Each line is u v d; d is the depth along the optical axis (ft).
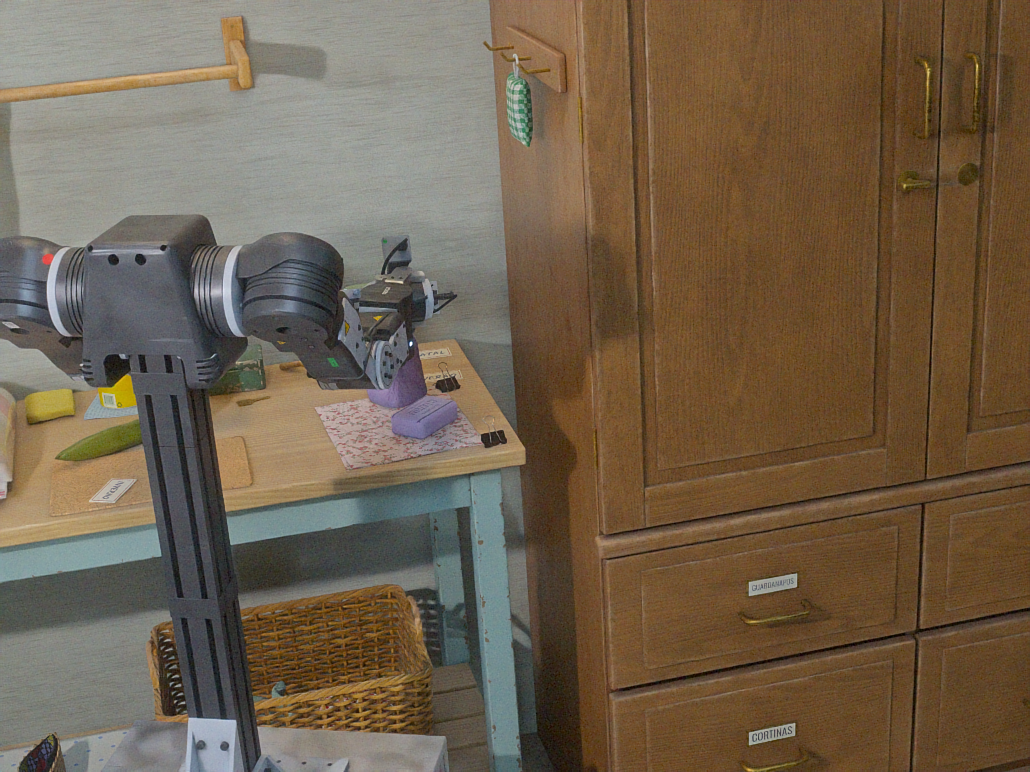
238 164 7.845
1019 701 8.155
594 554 7.382
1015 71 6.877
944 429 7.442
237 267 5.340
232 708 6.028
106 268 5.290
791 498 7.363
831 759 7.971
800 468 7.317
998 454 7.575
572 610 8.024
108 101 7.579
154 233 5.345
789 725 7.816
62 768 7.914
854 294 7.069
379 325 6.178
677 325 6.902
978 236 7.144
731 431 7.160
